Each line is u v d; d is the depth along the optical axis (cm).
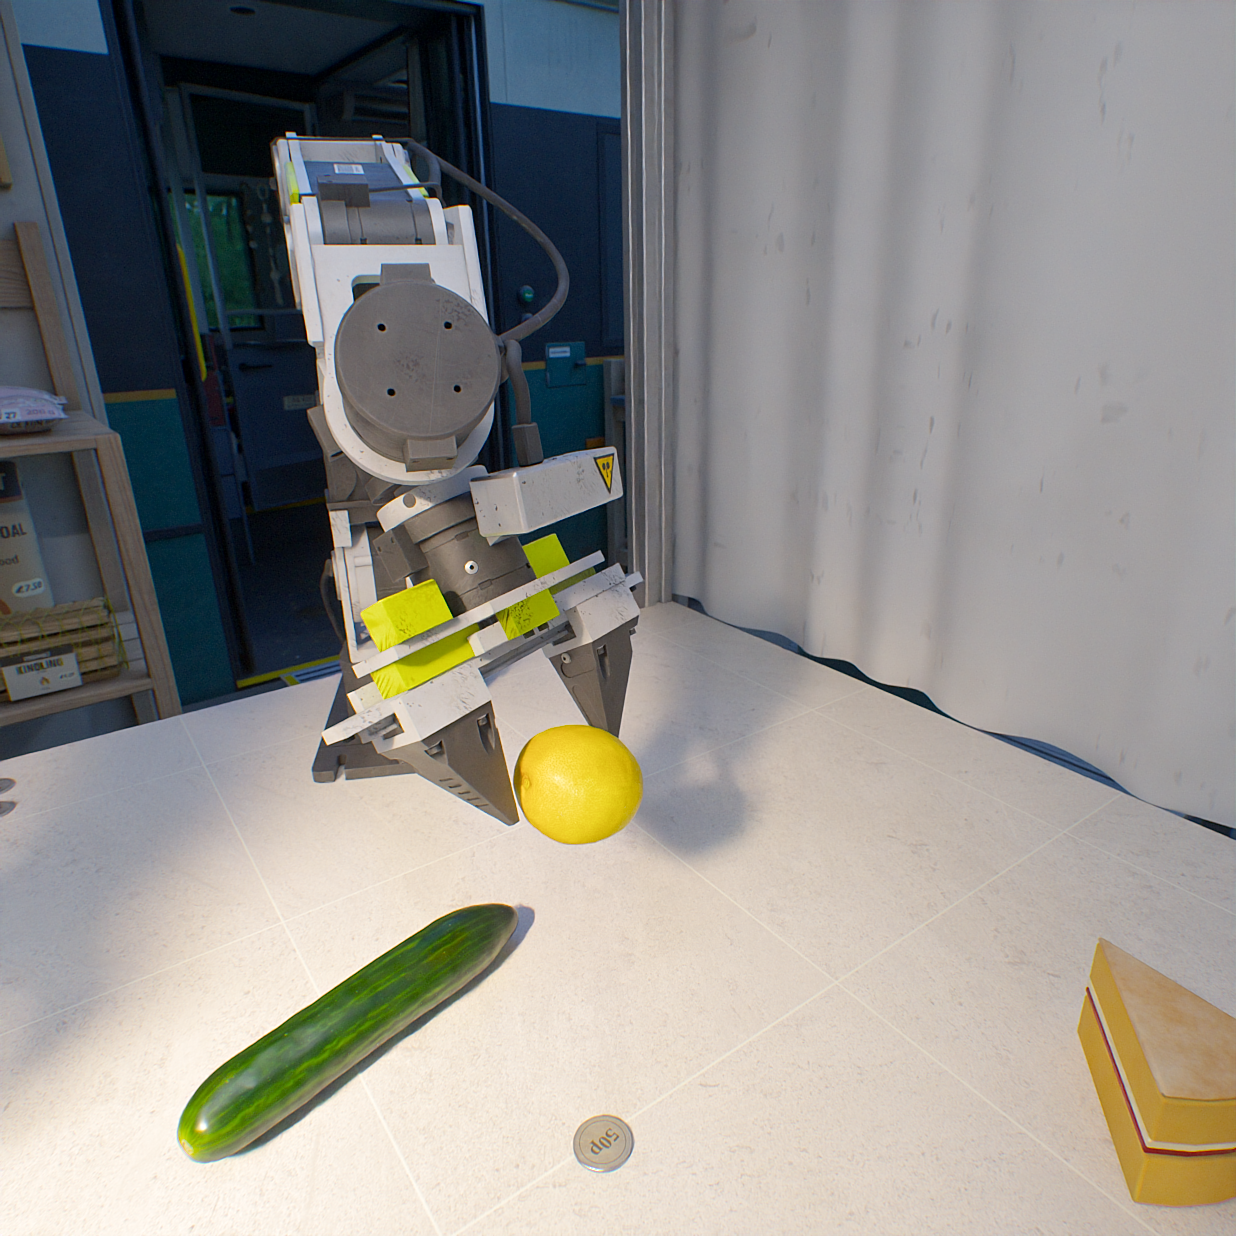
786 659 89.3
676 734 74.7
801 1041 44.0
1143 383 59.5
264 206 374.1
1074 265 60.6
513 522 35.2
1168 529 59.4
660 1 83.6
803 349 83.4
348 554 67.6
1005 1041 43.8
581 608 44.4
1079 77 57.3
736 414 90.7
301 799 66.1
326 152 58.4
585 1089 41.6
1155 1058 35.2
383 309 32.0
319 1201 36.7
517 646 42.2
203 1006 46.9
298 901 54.9
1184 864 56.8
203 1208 36.5
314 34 324.5
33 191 149.9
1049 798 64.4
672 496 105.0
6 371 154.4
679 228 93.6
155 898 55.5
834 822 62.0
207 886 56.5
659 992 47.3
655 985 47.7
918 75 67.0
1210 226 54.0
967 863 57.3
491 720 39.5
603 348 324.4
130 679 142.2
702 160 88.9
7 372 154.6
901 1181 37.0
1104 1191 36.5
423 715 36.6
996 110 63.3
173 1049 44.3
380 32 323.6
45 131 208.5
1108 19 55.5
